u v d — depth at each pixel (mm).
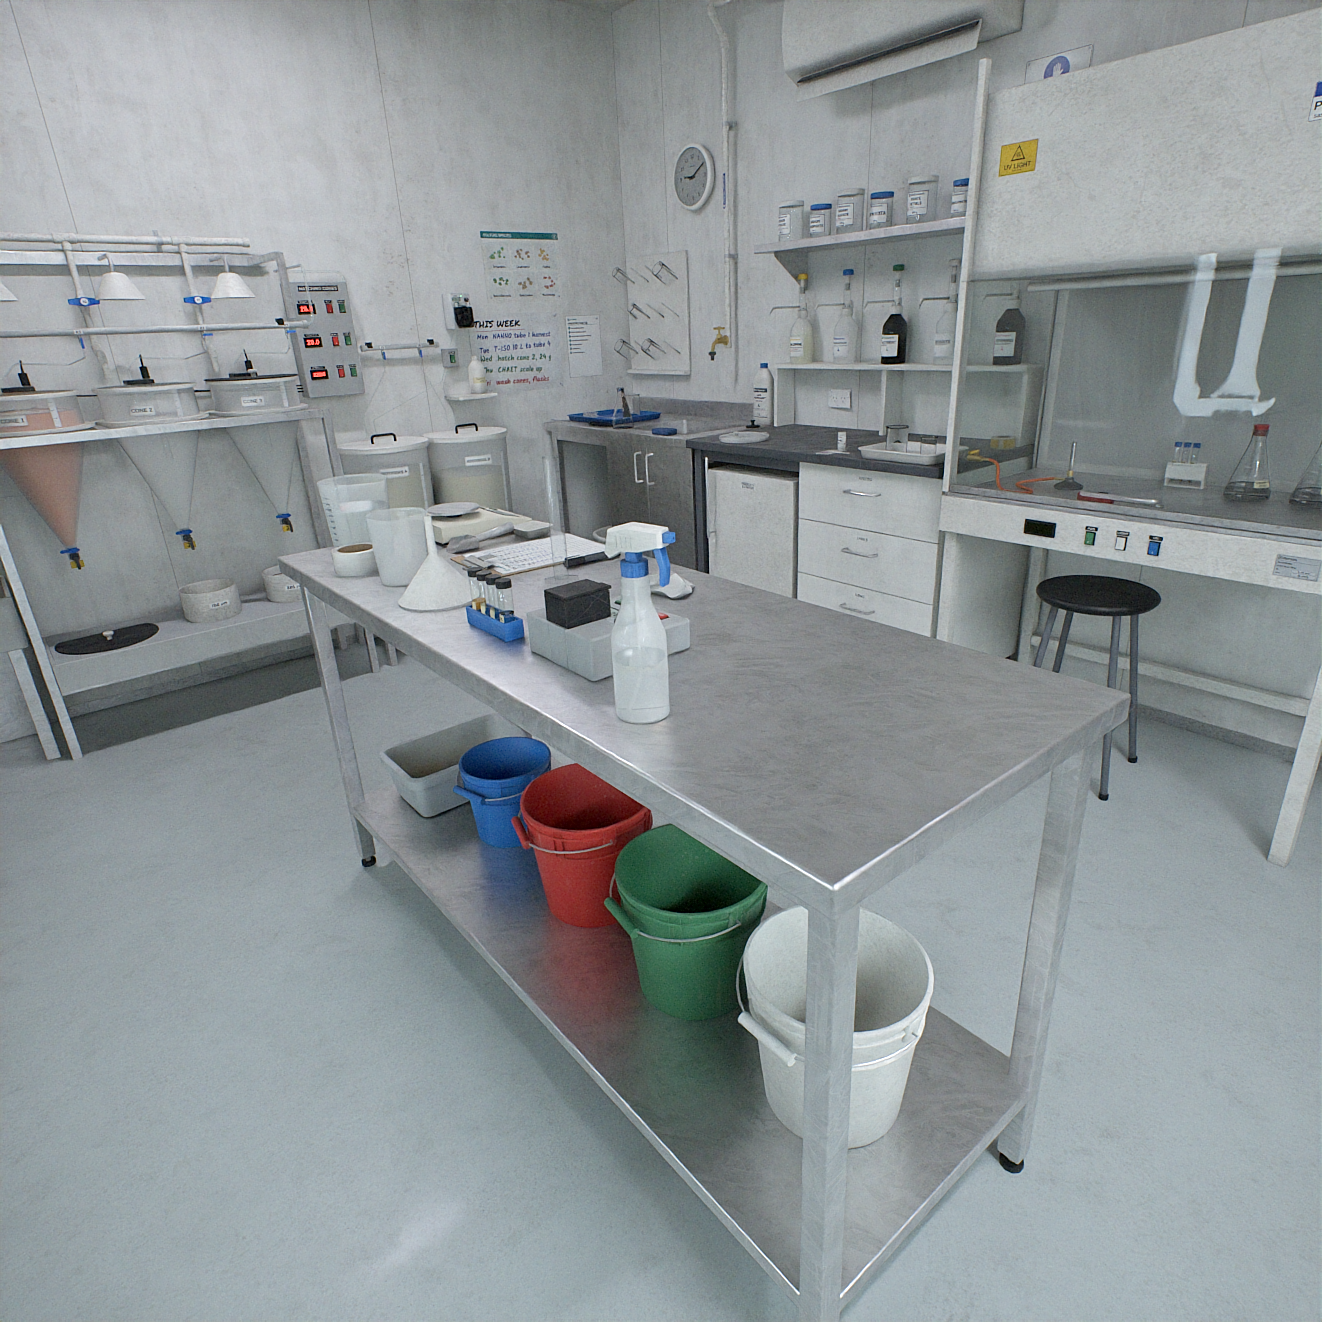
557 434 4279
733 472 3345
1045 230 2145
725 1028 1475
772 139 3459
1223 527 2005
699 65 3647
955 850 2256
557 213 4054
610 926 1735
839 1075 905
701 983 1449
